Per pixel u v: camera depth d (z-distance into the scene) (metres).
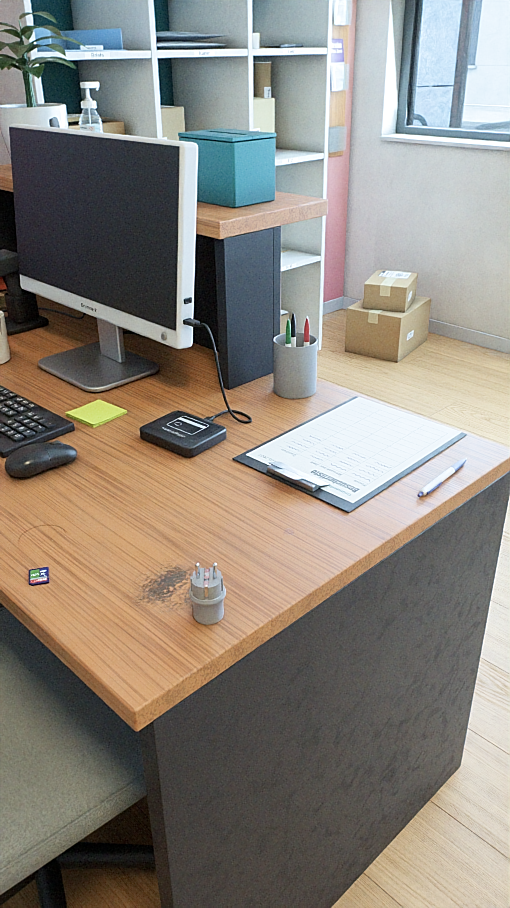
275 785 0.983
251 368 1.422
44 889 1.205
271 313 1.409
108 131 2.492
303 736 0.991
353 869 1.296
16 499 1.068
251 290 1.351
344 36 3.502
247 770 0.917
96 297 1.407
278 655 0.876
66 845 0.930
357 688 1.058
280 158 2.931
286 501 1.054
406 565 1.034
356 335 3.548
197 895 0.936
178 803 0.833
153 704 0.740
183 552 0.950
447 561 1.129
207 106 2.855
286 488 1.085
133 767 1.001
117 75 2.518
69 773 0.989
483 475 1.115
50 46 1.786
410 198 3.664
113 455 1.180
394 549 0.992
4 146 2.383
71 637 0.815
